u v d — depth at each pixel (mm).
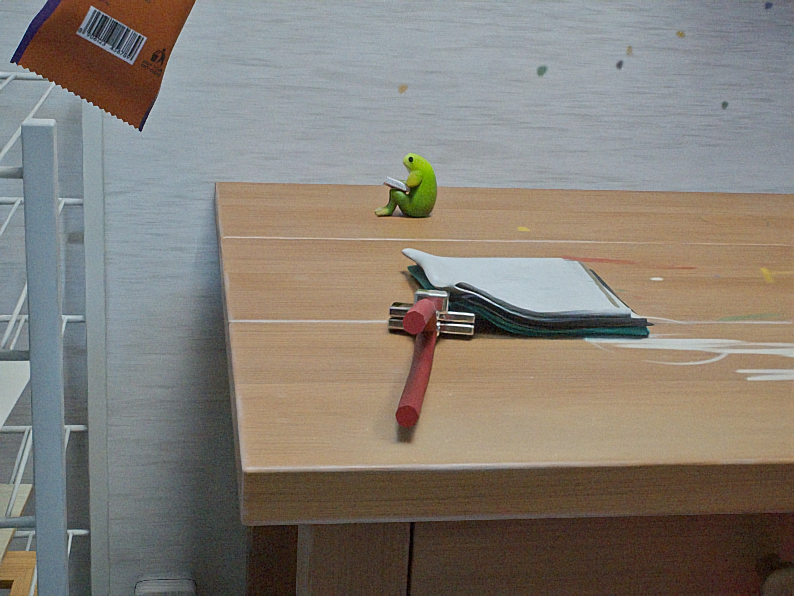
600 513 676
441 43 1284
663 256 1095
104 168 1269
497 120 1319
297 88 1275
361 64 1278
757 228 1220
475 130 1319
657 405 751
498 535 722
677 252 1111
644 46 1320
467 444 680
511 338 856
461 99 1306
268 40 1255
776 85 1358
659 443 696
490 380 776
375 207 1214
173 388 1354
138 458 1373
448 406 731
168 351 1340
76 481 1370
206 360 1350
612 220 1218
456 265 975
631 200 1312
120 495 1383
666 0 1309
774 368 828
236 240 1065
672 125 1353
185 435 1374
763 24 1334
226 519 1414
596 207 1270
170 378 1350
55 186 786
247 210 1171
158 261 1308
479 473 657
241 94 1268
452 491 657
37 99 1237
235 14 1242
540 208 1251
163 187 1284
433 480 653
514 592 735
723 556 751
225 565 1432
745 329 906
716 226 1218
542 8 1290
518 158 1336
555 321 853
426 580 723
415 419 670
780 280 1040
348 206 1211
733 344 871
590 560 737
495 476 659
